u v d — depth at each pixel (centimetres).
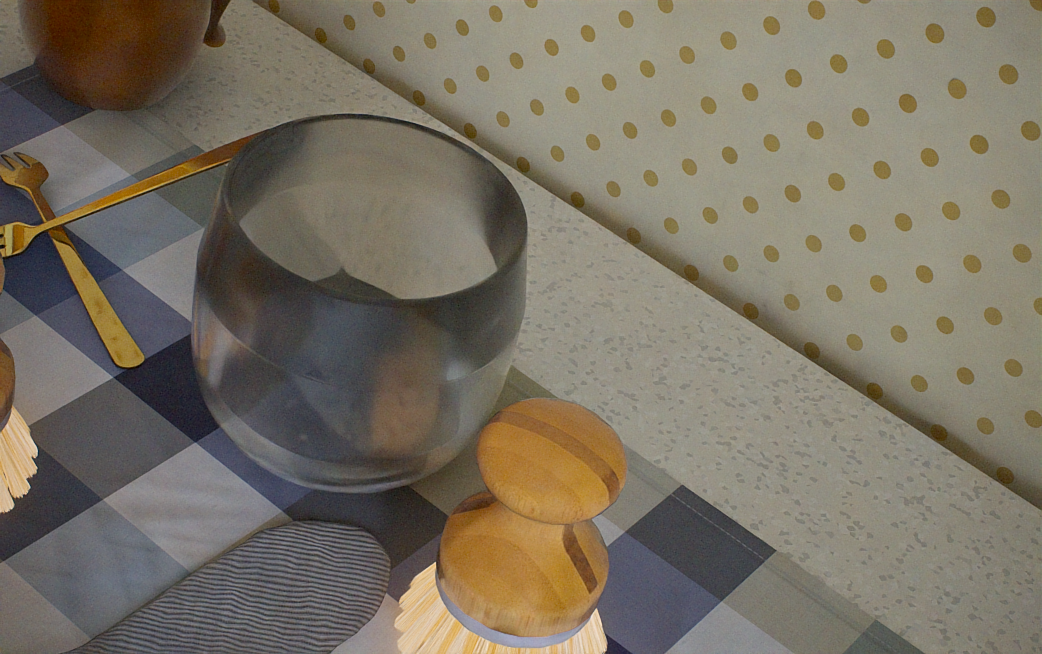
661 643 72.3
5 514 71.1
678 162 91.3
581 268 88.9
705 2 86.3
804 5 83.0
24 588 68.6
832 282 88.4
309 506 74.3
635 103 91.5
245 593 70.0
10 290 80.4
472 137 99.5
